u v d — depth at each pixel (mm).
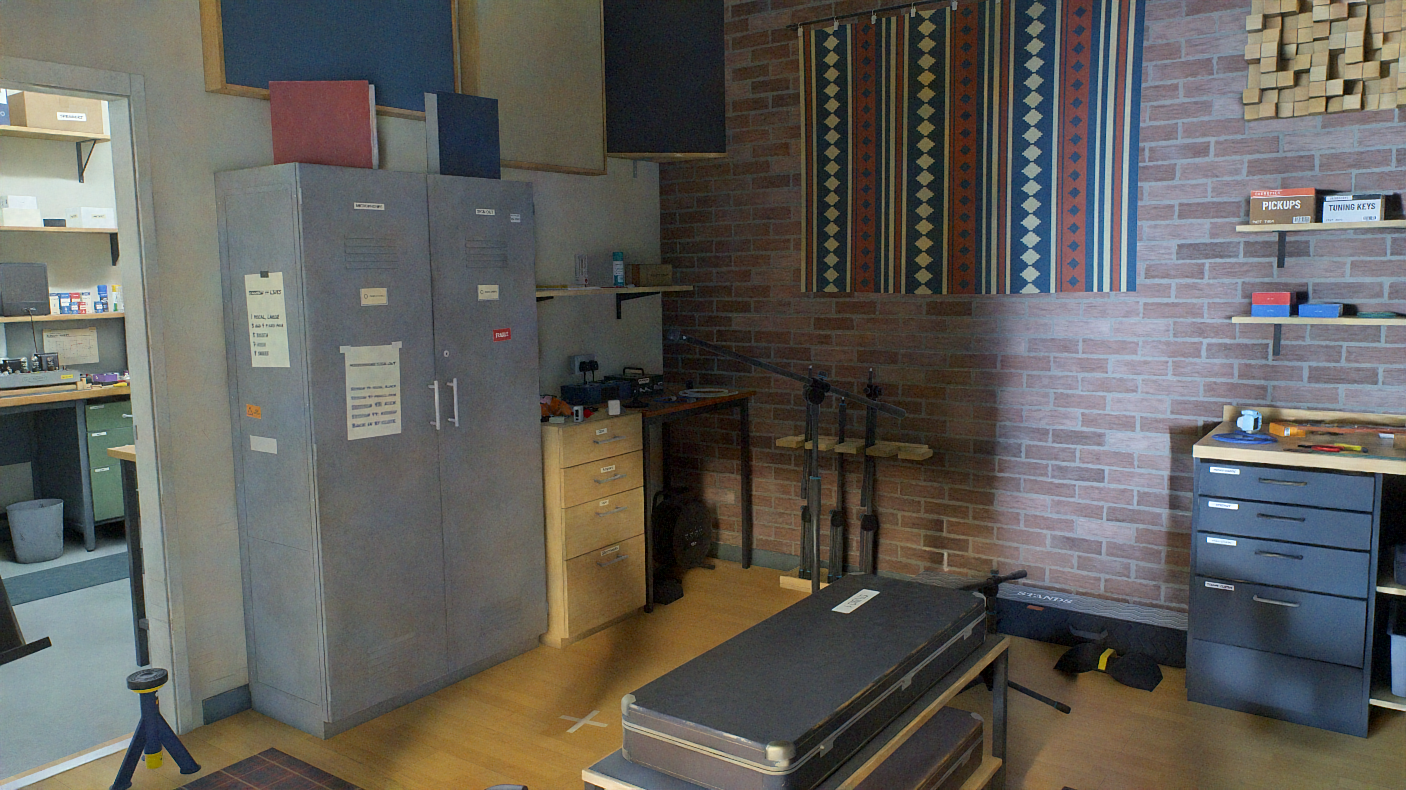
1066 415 4200
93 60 3043
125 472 3870
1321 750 3129
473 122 3817
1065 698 3534
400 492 3443
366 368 3305
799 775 1892
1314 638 3202
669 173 5252
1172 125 3861
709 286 5177
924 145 4395
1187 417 3936
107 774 3105
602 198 4940
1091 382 4129
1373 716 3356
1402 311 3503
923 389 4557
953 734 2629
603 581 4196
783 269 4915
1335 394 3643
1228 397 3844
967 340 4417
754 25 4869
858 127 4576
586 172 4690
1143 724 3325
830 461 4870
